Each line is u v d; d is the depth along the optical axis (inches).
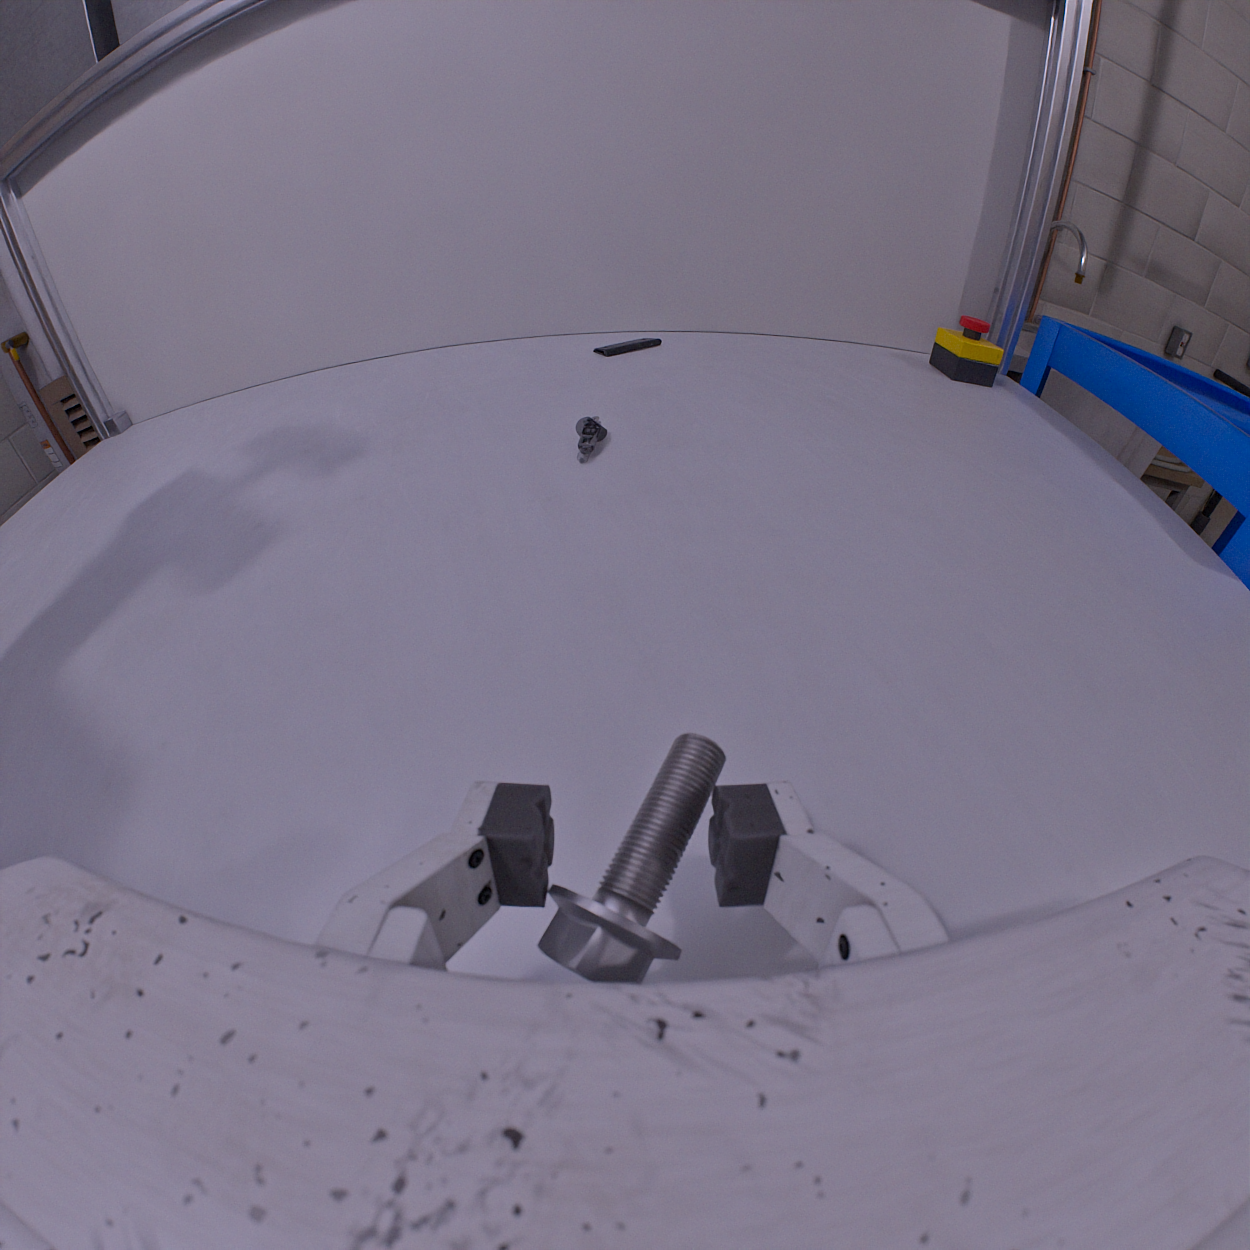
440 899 2.51
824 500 11.68
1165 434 12.56
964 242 17.96
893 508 11.47
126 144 11.70
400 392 18.96
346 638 8.89
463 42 12.35
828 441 14.05
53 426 30.28
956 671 7.87
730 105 14.81
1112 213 31.04
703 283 21.51
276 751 7.10
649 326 23.37
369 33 11.28
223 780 6.65
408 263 20.35
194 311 20.22
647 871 3.15
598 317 23.05
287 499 13.08
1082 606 8.89
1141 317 39.03
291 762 6.97
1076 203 31.80
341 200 17.35
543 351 21.55
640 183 17.86
